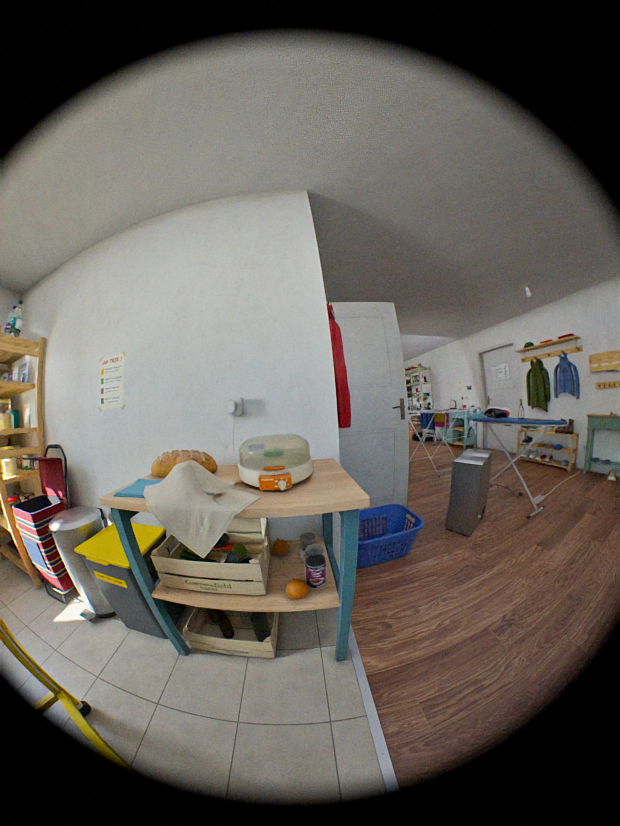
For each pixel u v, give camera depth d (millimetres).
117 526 447
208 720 214
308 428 848
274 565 676
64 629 340
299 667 466
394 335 1570
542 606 304
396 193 753
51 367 814
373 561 1095
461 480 1150
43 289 785
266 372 839
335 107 286
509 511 1121
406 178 625
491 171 356
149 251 805
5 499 462
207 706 267
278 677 422
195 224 804
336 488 511
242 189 762
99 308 811
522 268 1017
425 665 357
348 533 455
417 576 870
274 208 807
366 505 432
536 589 403
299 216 812
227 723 215
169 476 503
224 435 845
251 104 268
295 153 551
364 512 1367
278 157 572
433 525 1330
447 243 1090
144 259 806
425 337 3580
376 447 1621
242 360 836
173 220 799
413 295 2050
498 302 1771
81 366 821
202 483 529
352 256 1463
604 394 774
